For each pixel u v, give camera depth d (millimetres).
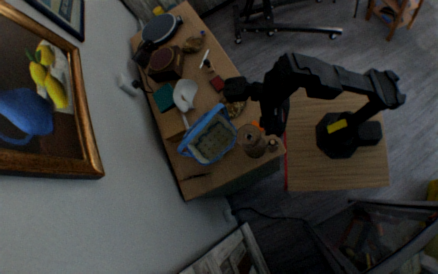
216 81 902
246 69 1836
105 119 643
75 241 333
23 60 374
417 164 1098
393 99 366
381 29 1414
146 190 661
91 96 624
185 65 1005
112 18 1181
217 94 900
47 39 479
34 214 282
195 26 1054
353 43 1508
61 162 378
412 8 997
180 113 863
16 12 364
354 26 1531
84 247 344
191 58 1003
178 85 838
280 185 1498
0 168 233
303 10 1766
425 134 1105
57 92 459
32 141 333
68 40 620
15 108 317
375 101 374
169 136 835
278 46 1774
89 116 521
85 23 797
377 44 1413
